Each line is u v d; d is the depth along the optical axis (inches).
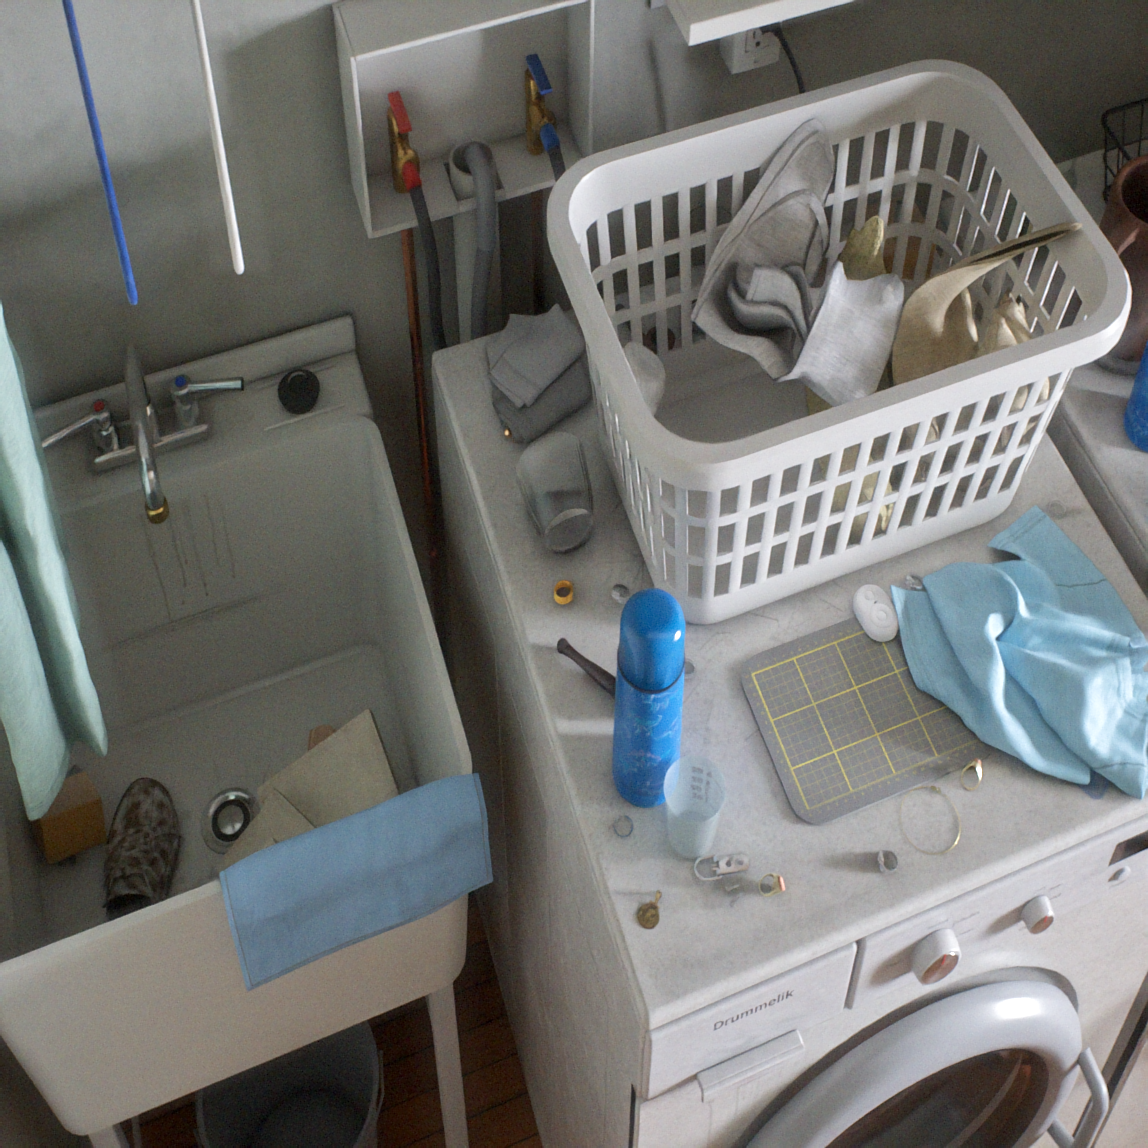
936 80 66.12
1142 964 68.90
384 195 71.92
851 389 62.29
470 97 72.16
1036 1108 70.50
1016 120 64.18
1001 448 62.57
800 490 58.03
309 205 72.69
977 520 65.14
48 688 62.67
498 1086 93.81
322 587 81.09
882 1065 61.00
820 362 60.93
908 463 59.71
